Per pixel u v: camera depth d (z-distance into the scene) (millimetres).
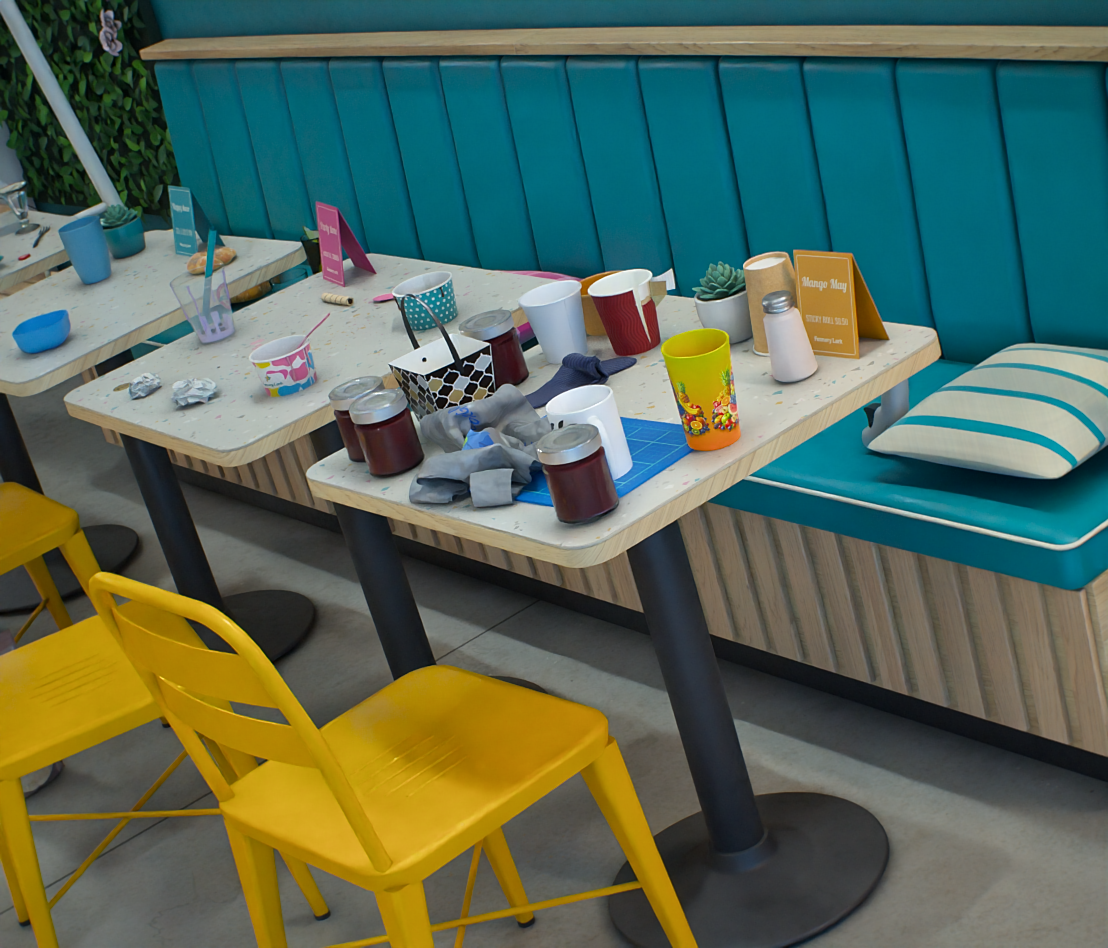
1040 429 2990
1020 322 3399
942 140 3393
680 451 2694
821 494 3250
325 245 3818
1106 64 3113
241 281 4033
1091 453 2981
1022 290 3383
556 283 3140
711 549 3599
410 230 4755
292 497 4808
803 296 2866
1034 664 3064
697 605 3003
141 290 4146
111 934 3533
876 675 3399
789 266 2891
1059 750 3203
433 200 4630
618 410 2887
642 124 3993
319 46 4754
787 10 3691
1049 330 3348
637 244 4116
